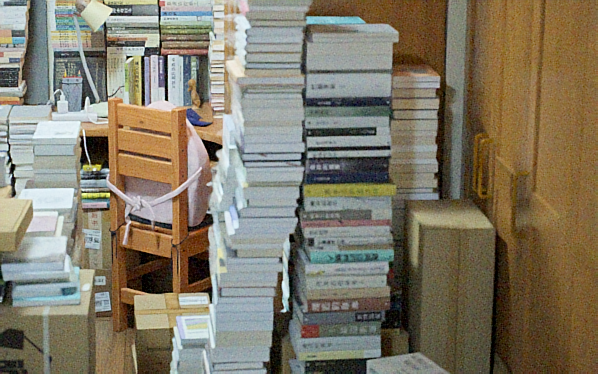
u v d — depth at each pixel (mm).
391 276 3738
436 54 4083
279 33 3456
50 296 3356
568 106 3049
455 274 3661
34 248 3486
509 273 3619
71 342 3299
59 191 4035
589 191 2900
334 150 3535
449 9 4050
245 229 3536
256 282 3569
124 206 5395
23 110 5278
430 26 4061
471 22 3987
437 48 4079
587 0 2887
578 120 2961
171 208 5270
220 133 5378
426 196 3934
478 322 3700
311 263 3558
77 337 3297
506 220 3642
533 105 3333
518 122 3505
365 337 3592
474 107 3989
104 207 5535
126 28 5789
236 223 3575
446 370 3723
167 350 4518
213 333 3644
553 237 3183
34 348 3295
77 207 4042
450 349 3710
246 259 3554
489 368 3735
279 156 3514
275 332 3841
